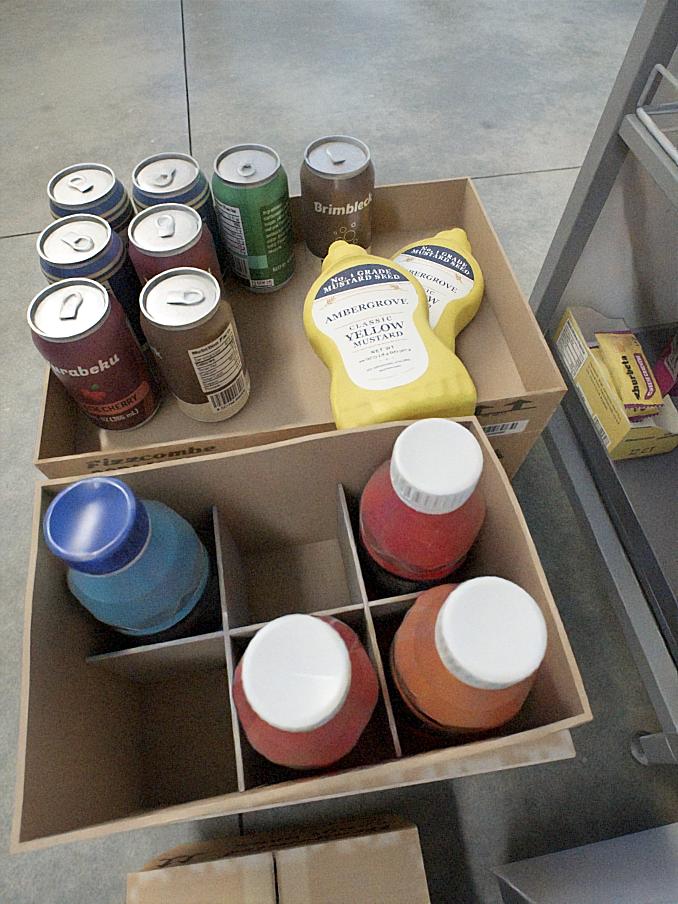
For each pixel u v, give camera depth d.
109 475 0.297
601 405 0.590
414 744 0.376
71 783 0.267
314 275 0.554
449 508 0.265
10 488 0.732
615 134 0.451
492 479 0.309
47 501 0.297
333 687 0.211
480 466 0.258
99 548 0.239
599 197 0.505
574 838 0.534
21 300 0.905
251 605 0.425
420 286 0.404
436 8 1.423
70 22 1.410
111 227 0.447
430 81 1.237
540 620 0.222
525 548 0.280
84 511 0.249
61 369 0.380
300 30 1.366
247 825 0.543
